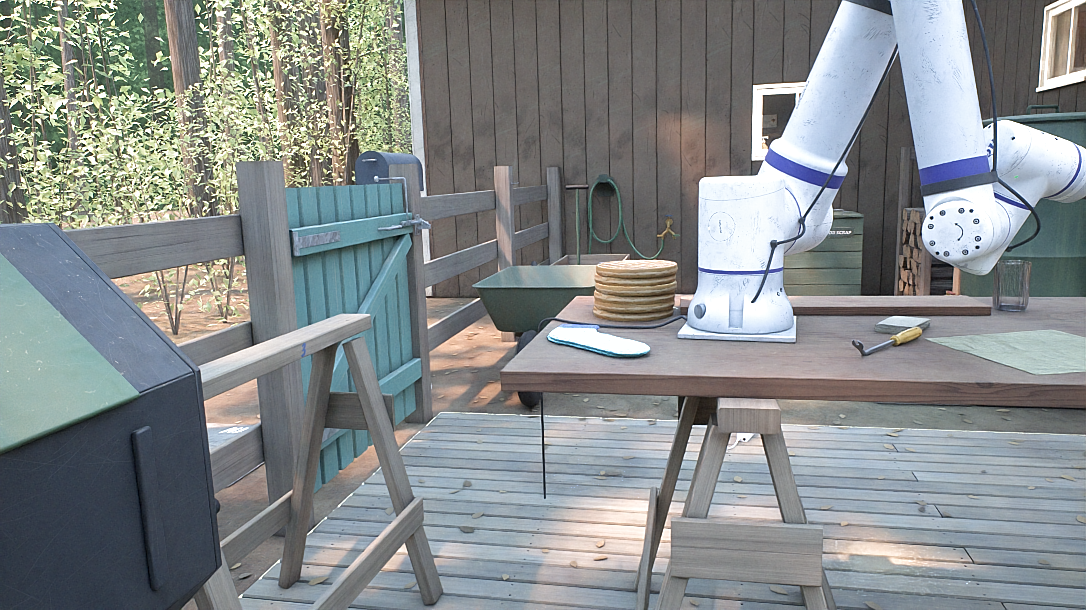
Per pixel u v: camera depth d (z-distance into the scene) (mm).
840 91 1399
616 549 2220
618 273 1588
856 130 1376
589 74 6384
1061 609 1853
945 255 1193
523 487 2681
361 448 2859
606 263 1694
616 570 2108
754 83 6127
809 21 5964
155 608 741
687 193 6385
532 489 2661
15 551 590
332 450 2635
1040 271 3195
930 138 1193
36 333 671
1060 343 1282
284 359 1606
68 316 726
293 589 2056
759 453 2931
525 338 3495
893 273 6157
